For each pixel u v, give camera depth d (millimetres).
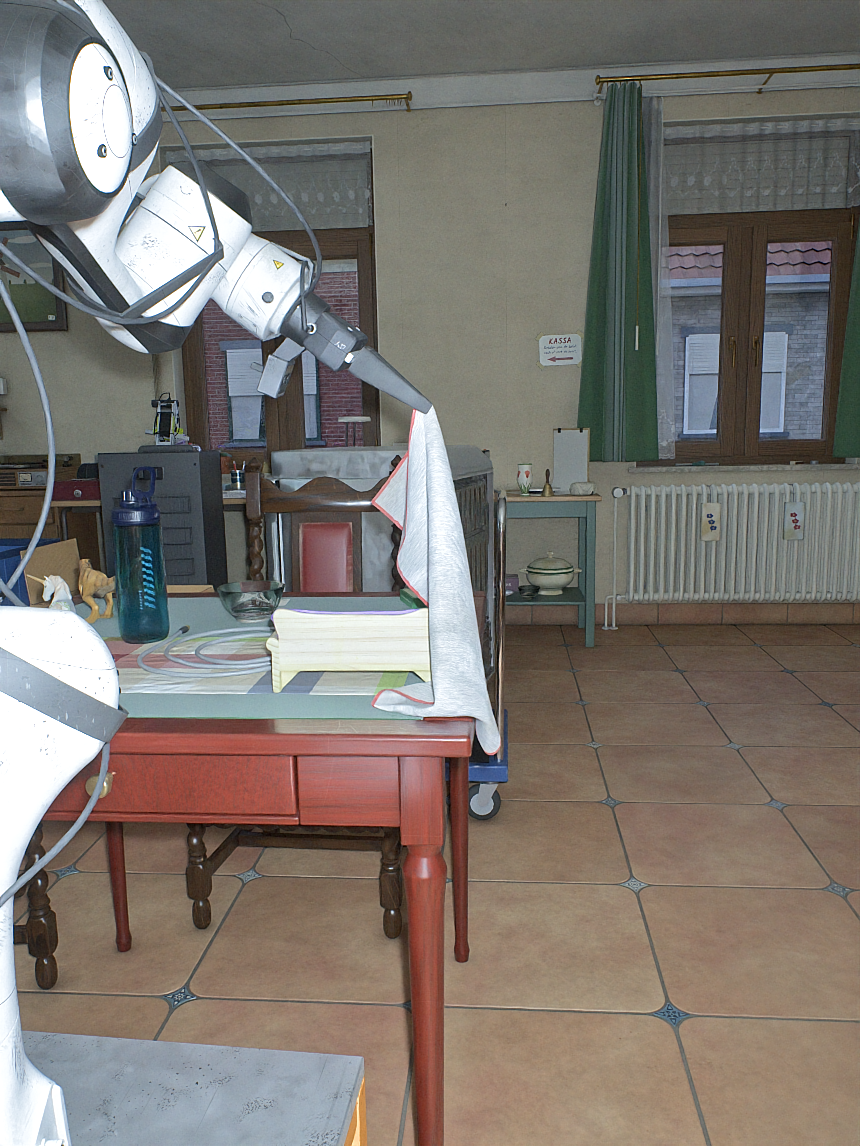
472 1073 1416
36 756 479
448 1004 1588
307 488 2082
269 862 2128
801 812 2343
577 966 1692
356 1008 1582
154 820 960
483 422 4498
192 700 1004
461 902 1689
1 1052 501
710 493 4312
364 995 1618
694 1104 1343
